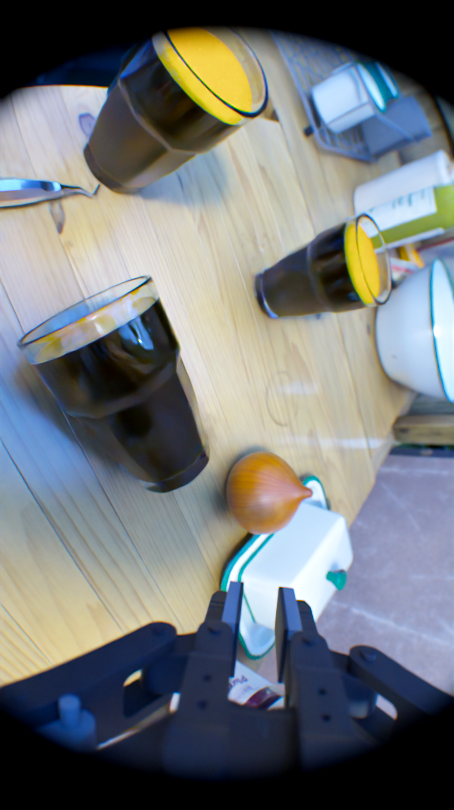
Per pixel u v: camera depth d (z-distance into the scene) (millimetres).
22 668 178
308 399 414
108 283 232
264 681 238
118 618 227
